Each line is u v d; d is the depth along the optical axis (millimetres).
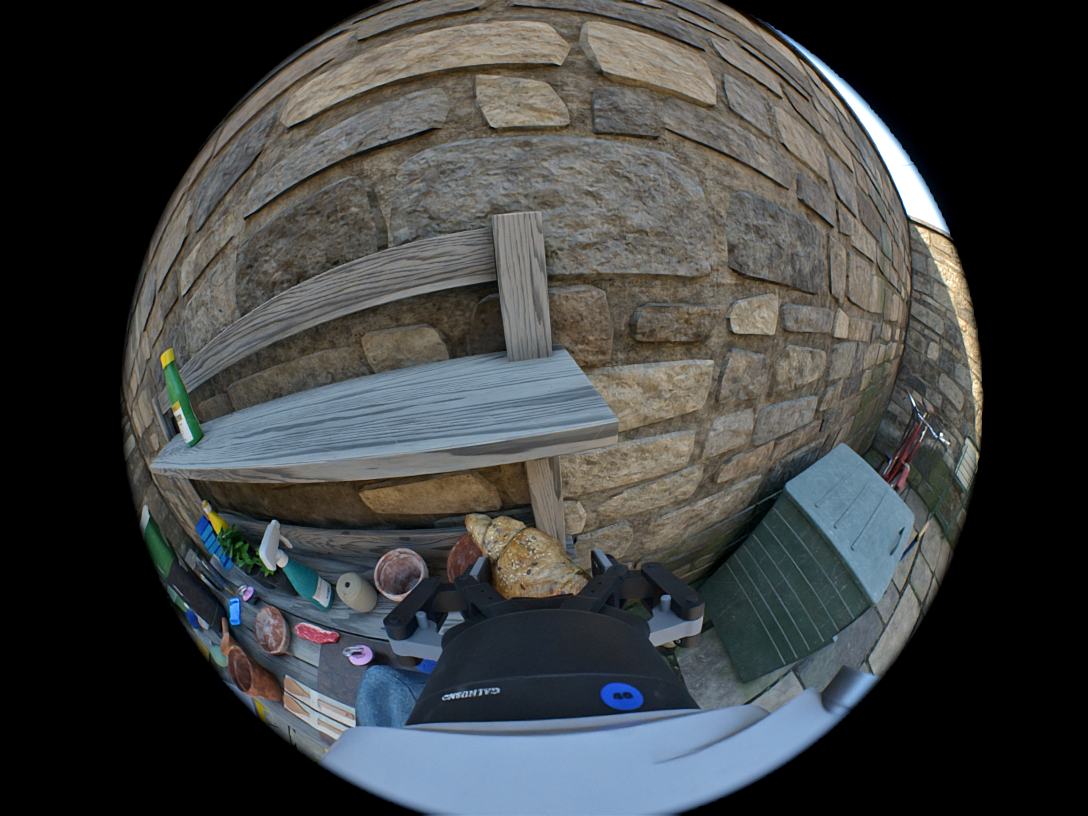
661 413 461
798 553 483
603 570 139
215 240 122
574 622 54
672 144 251
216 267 152
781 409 542
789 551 522
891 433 1085
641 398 433
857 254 372
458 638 53
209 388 238
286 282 232
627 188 277
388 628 67
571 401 207
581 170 259
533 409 200
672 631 75
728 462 584
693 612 76
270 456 153
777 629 449
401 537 437
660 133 241
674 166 265
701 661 652
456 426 187
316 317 234
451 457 170
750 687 421
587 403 202
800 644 317
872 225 307
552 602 103
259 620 176
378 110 152
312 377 308
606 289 350
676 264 339
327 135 143
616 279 345
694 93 185
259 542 391
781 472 718
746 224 314
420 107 169
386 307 303
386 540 437
